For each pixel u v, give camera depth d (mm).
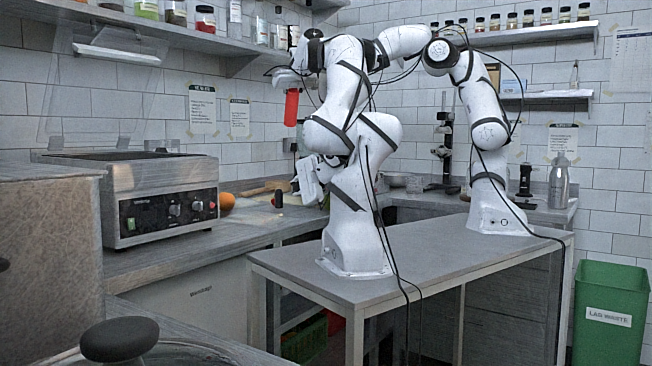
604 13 2058
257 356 627
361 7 2735
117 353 232
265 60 2125
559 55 2174
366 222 1105
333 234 1102
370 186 1112
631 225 2079
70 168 504
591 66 2106
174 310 1141
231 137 2119
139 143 1721
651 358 2086
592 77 2108
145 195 1164
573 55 2142
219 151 2070
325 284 985
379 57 1553
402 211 2125
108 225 1115
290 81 1747
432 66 1503
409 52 1573
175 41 1677
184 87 1878
